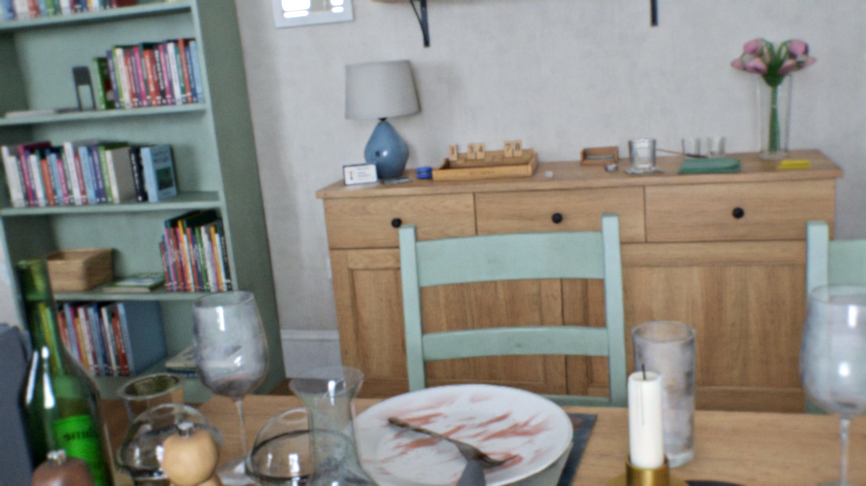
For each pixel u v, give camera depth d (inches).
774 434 37.27
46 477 26.60
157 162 120.32
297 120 121.29
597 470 35.55
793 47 92.23
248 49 120.70
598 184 94.20
